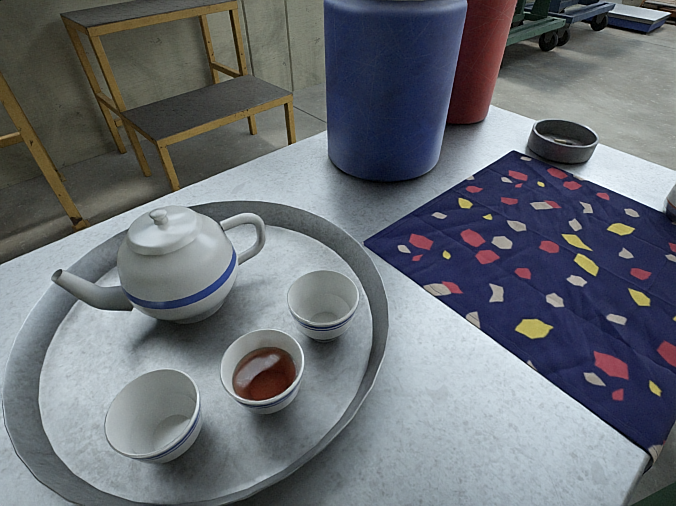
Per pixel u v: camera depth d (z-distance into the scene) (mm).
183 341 347
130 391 266
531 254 433
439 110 488
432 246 443
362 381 316
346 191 527
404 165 518
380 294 360
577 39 2747
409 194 521
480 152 605
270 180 548
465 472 270
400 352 342
